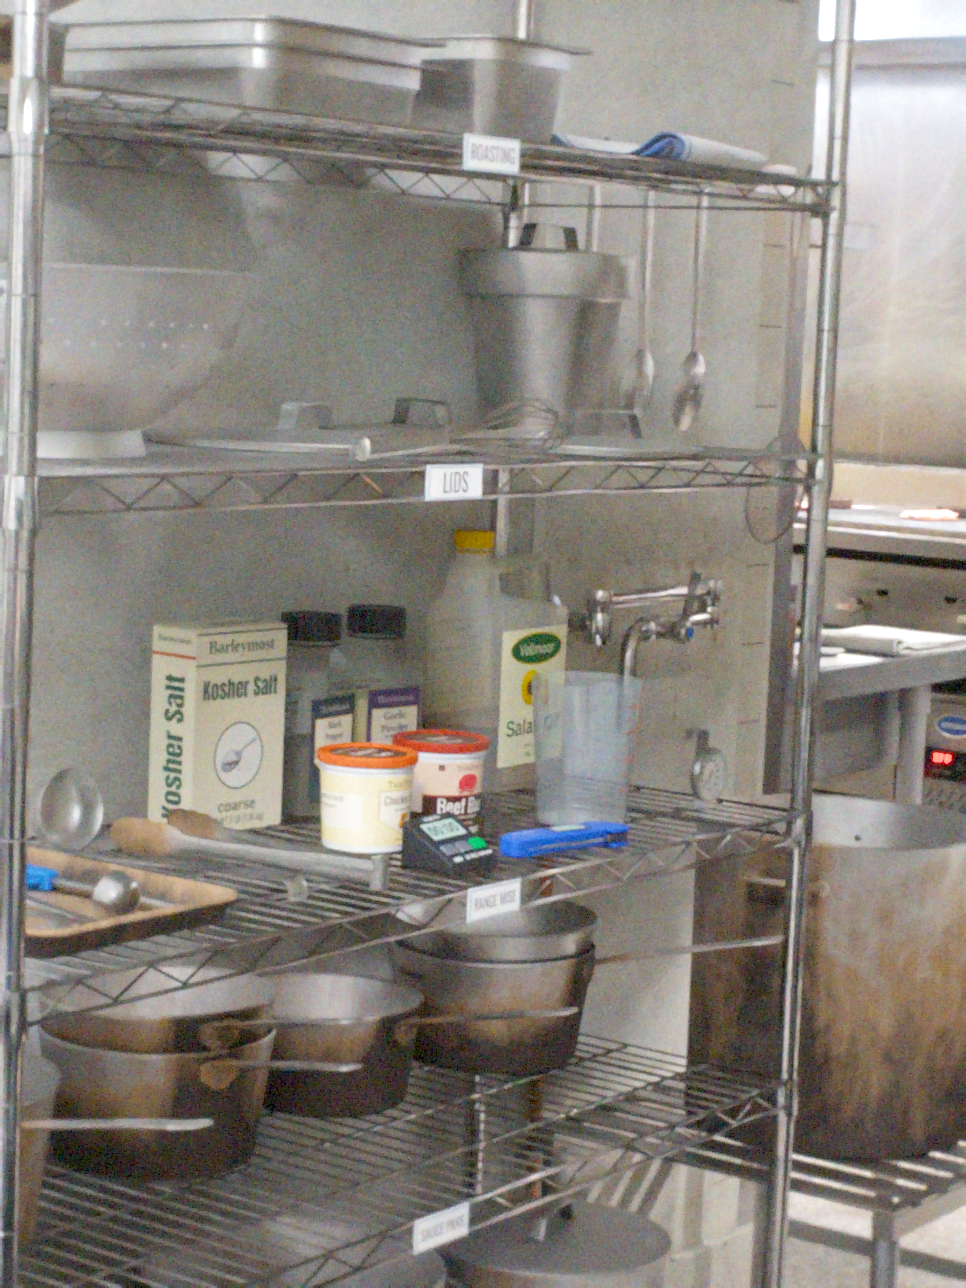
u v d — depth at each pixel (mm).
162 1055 2628
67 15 2723
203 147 2850
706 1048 3466
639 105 3521
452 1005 3077
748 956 3397
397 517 3216
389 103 2543
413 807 2850
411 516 3237
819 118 7271
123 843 2699
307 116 2306
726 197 2830
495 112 2671
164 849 2677
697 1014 3489
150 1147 2650
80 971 2217
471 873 3403
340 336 3102
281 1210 2598
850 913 3342
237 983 2823
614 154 2664
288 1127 3172
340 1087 2886
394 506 3209
